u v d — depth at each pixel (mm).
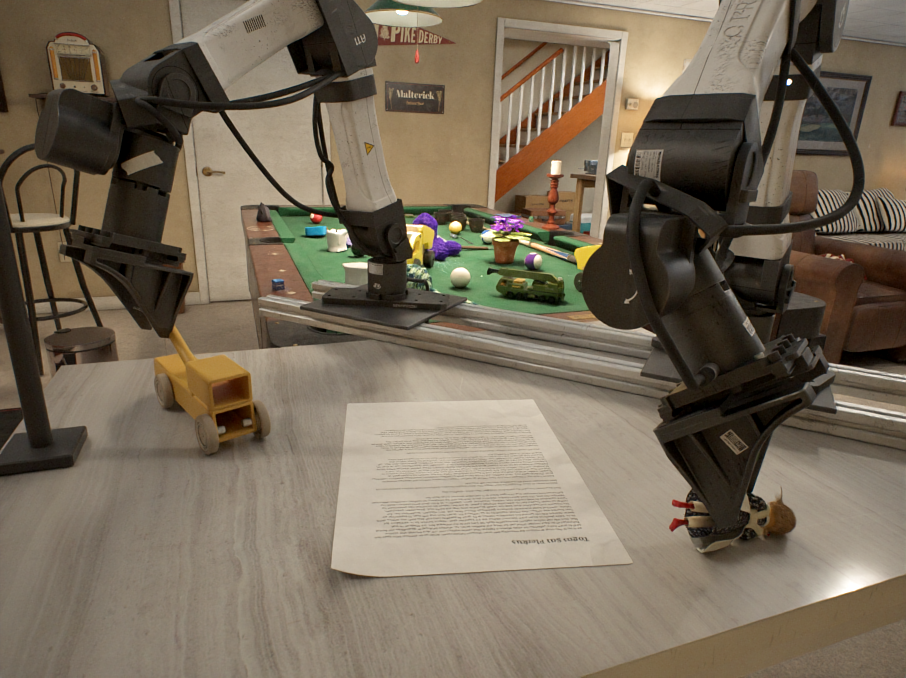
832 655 1398
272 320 1134
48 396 648
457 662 333
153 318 623
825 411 599
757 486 519
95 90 3384
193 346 3296
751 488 451
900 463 566
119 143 571
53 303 3179
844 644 1431
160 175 599
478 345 786
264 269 1567
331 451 554
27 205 3600
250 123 3888
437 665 331
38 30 3359
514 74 7138
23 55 3371
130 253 604
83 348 2418
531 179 7648
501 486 505
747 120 378
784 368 364
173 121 585
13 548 412
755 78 397
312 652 337
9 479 493
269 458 538
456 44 4186
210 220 3987
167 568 398
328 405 649
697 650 357
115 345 2565
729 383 386
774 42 429
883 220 5431
